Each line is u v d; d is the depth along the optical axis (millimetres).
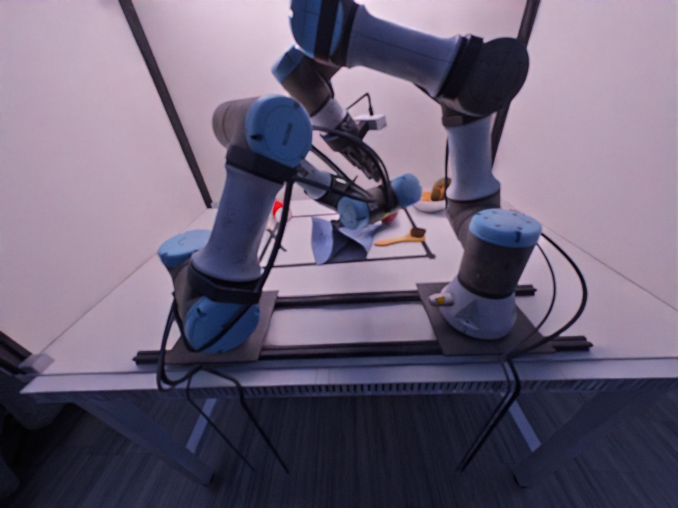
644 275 504
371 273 626
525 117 800
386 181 354
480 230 348
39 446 1124
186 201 985
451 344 409
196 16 769
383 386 408
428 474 926
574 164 641
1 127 467
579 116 620
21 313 478
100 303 618
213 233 285
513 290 379
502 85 261
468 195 420
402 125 934
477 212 410
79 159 599
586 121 603
